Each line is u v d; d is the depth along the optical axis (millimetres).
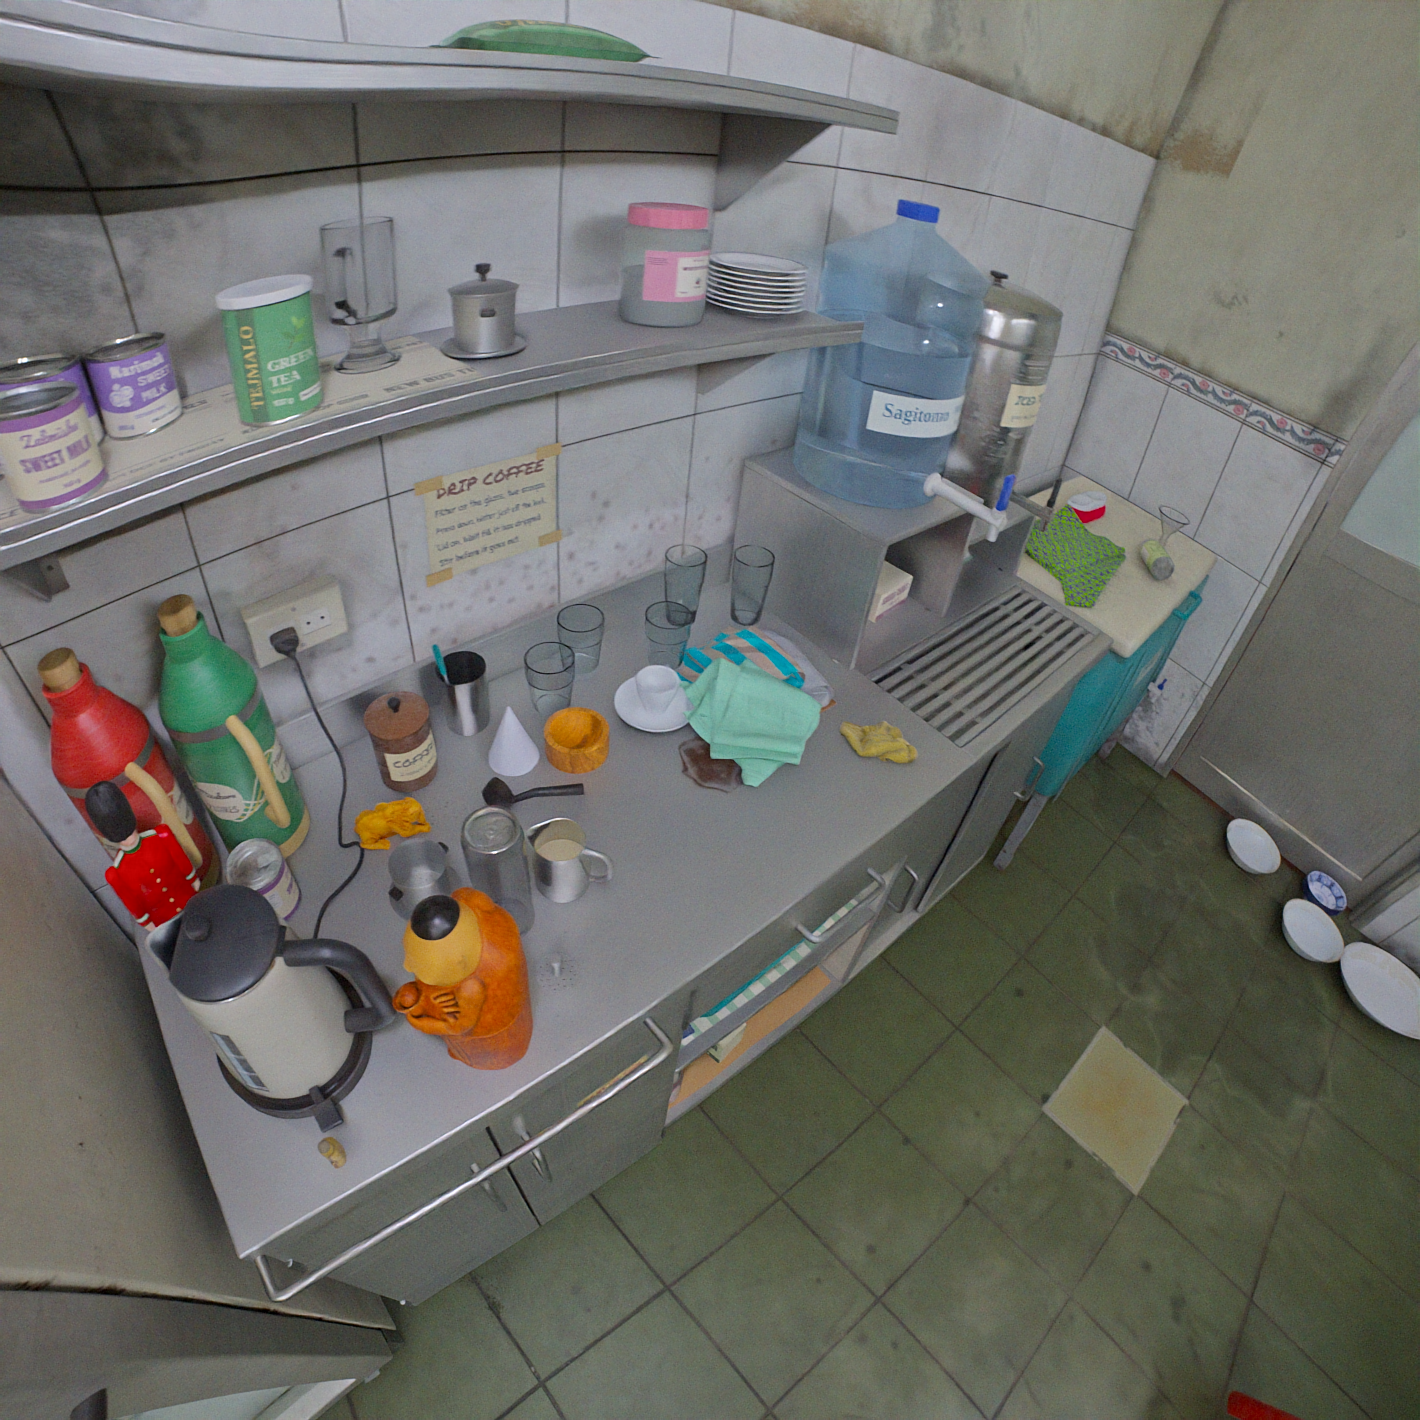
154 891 625
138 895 613
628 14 665
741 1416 1035
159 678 782
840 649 1241
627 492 1139
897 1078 1567
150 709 792
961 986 1751
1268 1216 1295
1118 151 1435
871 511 1136
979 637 1353
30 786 715
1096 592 1552
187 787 871
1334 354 1460
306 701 959
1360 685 1739
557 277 847
